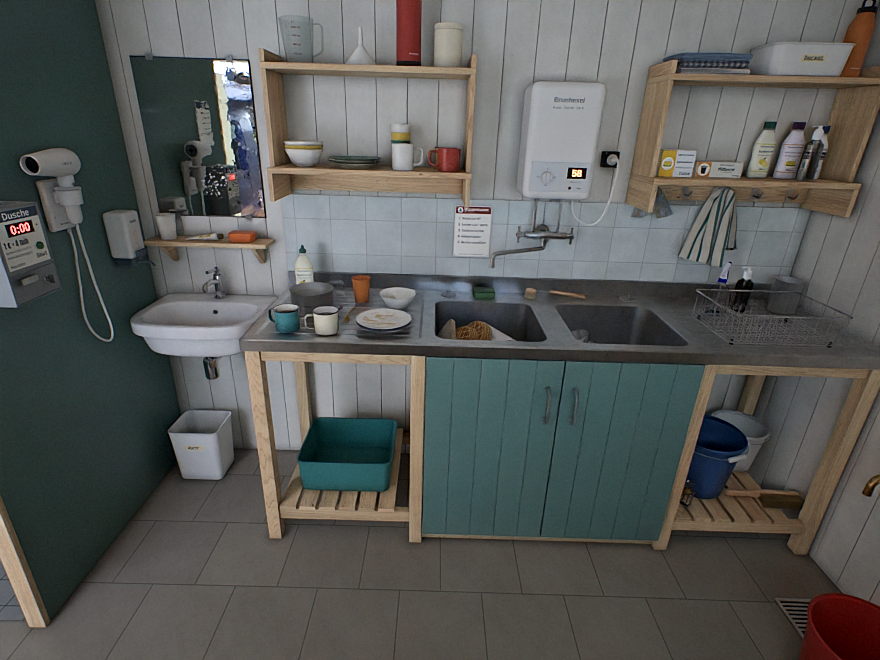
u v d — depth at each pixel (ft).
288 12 5.784
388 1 5.729
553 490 6.037
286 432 8.094
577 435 5.719
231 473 7.648
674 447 5.768
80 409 5.693
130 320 6.138
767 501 6.448
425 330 5.654
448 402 5.564
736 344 5.573
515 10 5.750
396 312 5.968
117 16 5.822
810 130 6.222
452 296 6.776
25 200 4.858
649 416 5.606
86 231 5.706
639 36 5.840
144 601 5.595
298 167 5.835
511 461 5.874
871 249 5.680
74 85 5.466
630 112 6.160
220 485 7.391
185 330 5.954
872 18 5.394
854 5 5.703
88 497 5.873
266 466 6.016
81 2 5.545
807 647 4.647
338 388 7.758
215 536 6.486
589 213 6.625
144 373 6.928
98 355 5.969
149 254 6.942
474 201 6.579
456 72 5.424
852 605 4.841
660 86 5.632
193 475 7.458
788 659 5.185
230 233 6.479
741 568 6.243
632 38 5.848
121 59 6.007
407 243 6.812
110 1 5.765
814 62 5.382
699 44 5.867
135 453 6.775
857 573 5.751
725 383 7.645
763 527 6.344
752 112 6.147
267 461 5.986
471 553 6.335
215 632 5.277
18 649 5.070
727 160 6.369
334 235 6.780
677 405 5.546
